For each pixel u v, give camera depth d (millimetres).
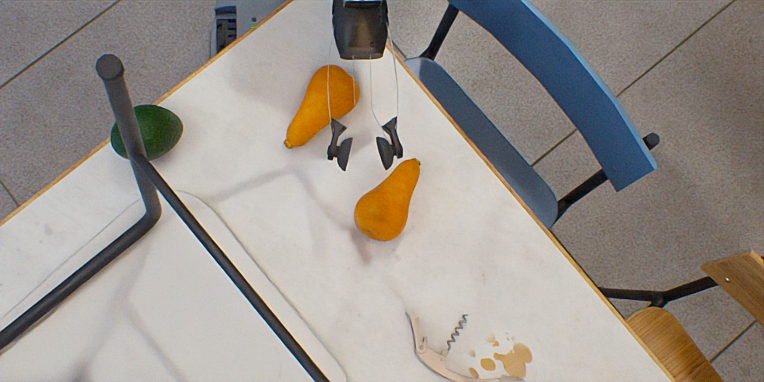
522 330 1313
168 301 1281
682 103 2162
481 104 2135
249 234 1313
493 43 2159
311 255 1313
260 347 1278
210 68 1347
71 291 1260
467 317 1312
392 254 1320
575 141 2133
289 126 1315
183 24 2126
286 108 1344
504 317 1314
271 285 1292
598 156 1474
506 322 1314
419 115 1353
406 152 1344
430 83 1664
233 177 1325
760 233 2123
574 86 1401
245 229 1314
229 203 1318
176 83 2104
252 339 1279
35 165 2058
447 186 1339
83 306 1273
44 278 1288
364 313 1305
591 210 2110
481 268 1324
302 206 1323
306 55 1358
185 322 1278
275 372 1274
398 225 1270
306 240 1316
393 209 1265
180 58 2114
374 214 1261
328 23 1368
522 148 2124
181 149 1327
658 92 2163
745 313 2093
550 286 1325
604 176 1497
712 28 2195
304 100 1305
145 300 1279
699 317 2085
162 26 2123
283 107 1344
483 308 1315
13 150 2060
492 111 2134
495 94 2140
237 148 1331
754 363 2076
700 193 2130
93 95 2089
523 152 2123
